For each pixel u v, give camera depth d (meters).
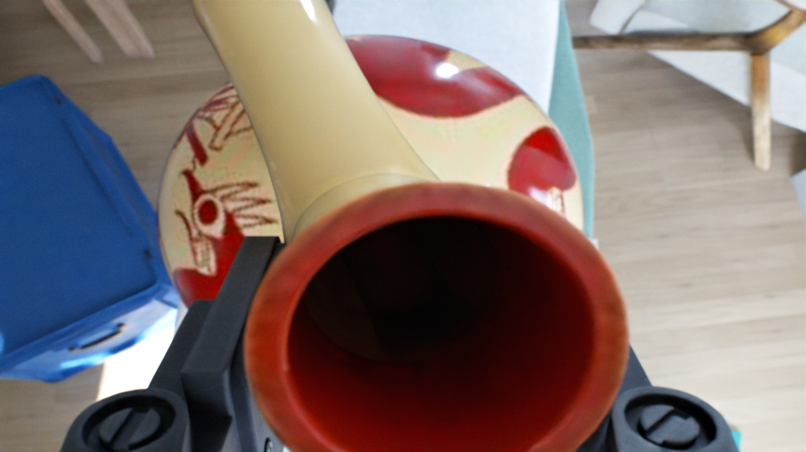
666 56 1.563
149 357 1.501
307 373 0.060
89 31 1.761
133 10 1.785
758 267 1.615
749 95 1.518
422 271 0.120
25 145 1.314
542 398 0.059
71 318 1.211
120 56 1.740
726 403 1.510
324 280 0.113
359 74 0.111
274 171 0.107
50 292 1.224
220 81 1.727
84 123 1.528
